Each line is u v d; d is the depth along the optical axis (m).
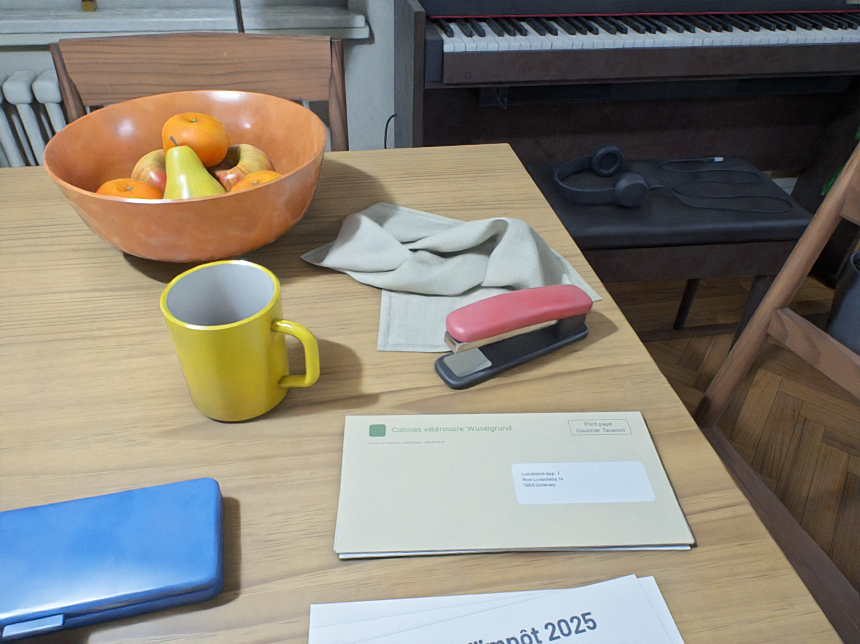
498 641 0.359
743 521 0.429
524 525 0.414
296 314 0.585
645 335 1.754
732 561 0.405
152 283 0.615
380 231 0.637
